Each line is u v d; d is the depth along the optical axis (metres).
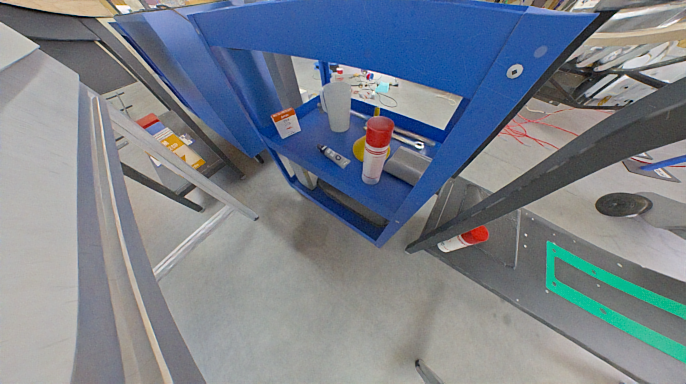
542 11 0.138
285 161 1.190
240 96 0.452
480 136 0.139
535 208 0.915
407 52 0.128
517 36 0.081
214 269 0.763
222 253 0.810
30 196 0.063
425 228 0.654
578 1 0.772
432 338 0.596
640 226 0.811
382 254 0.799
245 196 1.017
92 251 0.070
